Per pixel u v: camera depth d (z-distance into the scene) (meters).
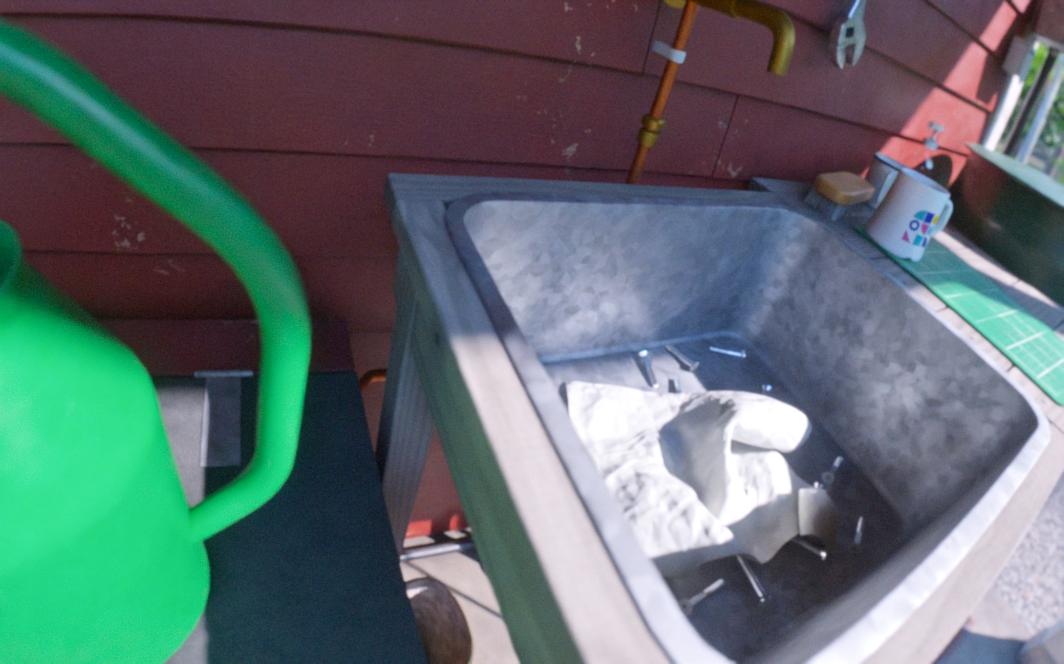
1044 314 0.537
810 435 0.541
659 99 0.551
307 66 0.472
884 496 0.461
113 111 0.151
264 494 0.273
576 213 0.508
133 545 0.200
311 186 0.535
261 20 0.430
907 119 0.830
